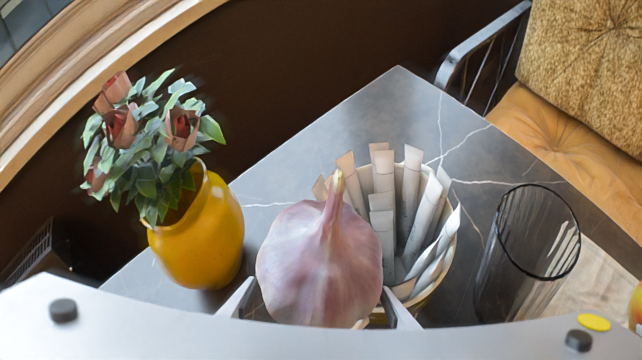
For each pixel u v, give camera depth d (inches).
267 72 30.99
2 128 17.97
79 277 20.61
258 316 11.58
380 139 15.85
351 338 2.03
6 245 18.84
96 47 21.30
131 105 10.45
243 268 13.03
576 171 23.50
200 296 12.59
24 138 17.73
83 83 19.46
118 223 26.63
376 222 8.61
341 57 36.25
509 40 66.20
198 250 10.25
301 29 31.26
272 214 14.46
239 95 30.07
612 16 19.56
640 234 17.84
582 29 22.34
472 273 10.68
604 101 21.65
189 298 12.62
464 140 14.58
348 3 33.45
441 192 8.97
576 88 23.97
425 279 7.99
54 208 21.55
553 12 24.43
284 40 30.60
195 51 25.36
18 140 18.18
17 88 18.59
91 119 8.14
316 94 36.27
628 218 18.81
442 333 2.10
